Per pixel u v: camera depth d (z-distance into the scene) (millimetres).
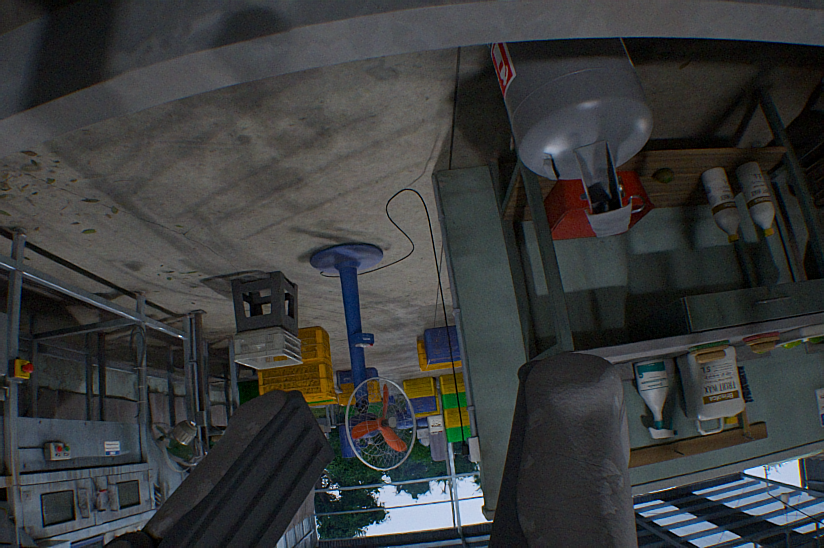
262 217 2018
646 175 1405
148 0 192
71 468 1944
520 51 581
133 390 4994
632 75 536
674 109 1444
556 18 181
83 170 1436
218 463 68
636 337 1526
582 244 1695
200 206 1836
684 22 179
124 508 2185
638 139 573
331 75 1215
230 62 191
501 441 1601
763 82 1262
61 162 1364
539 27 187
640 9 173
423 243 2548
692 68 1224
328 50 193
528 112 580
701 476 1487
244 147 1494
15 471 1526
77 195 1576
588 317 1645
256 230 2137
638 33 188
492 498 1569
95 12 196
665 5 170
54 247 1942
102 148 1346
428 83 1289
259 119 1362
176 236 2067
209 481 66
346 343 5104
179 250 2222
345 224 2202
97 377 4367
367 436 2386
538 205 1284
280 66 199
